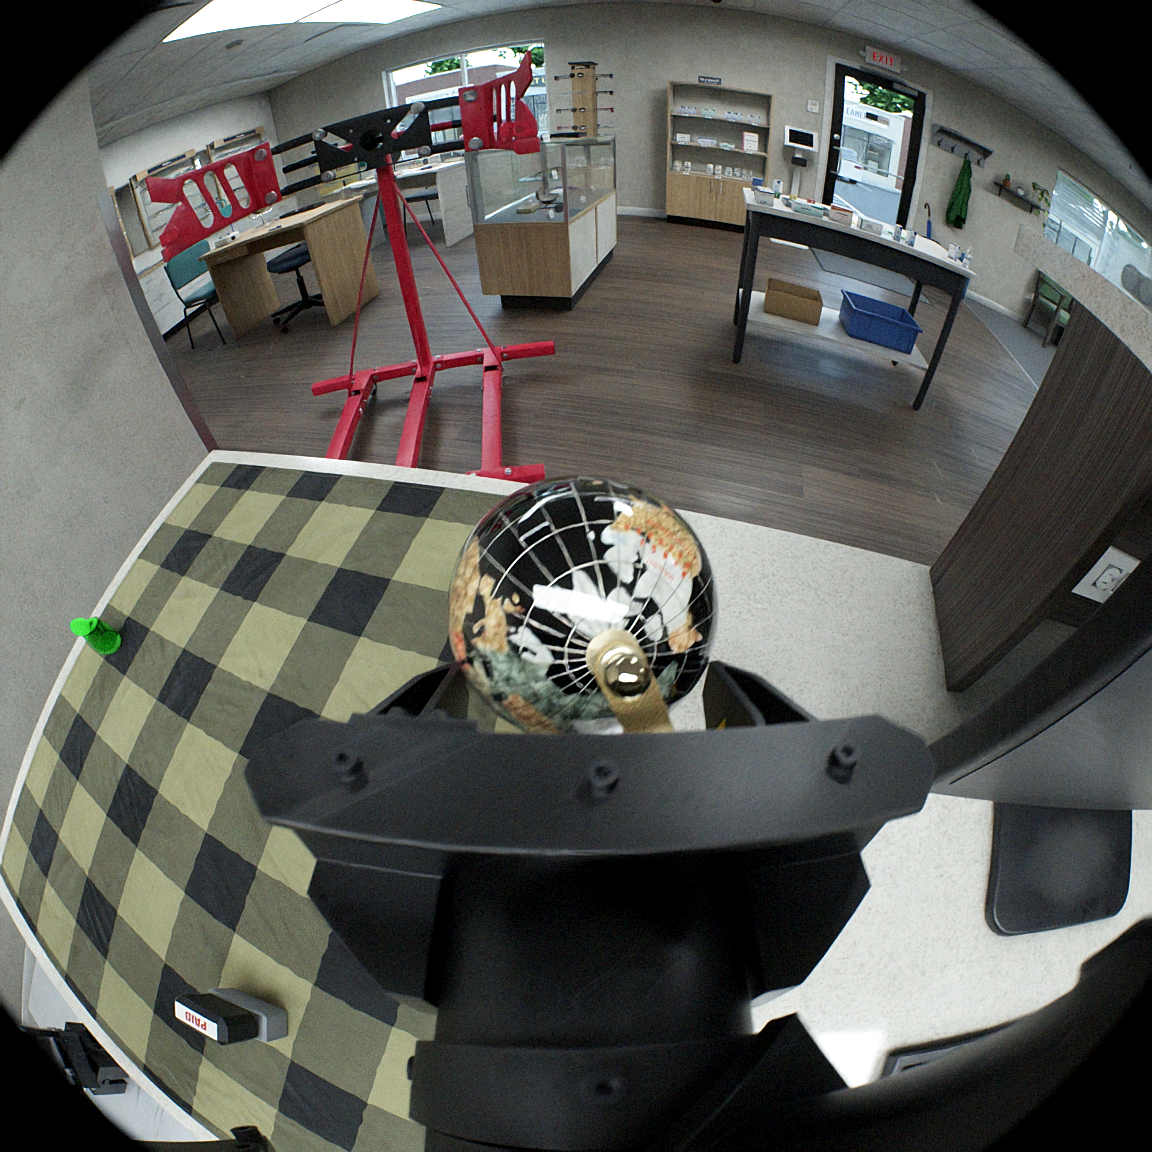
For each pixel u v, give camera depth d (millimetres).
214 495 505
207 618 395
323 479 499
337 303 2477
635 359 2013
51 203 393
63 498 821
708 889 70
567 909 63
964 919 210
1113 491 145
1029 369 2340
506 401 1845
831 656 350
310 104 3057
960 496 1483
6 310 431
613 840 57
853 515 1430
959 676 304
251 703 343
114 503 1016
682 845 56
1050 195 1776
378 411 1876
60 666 861
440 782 65
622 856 56
